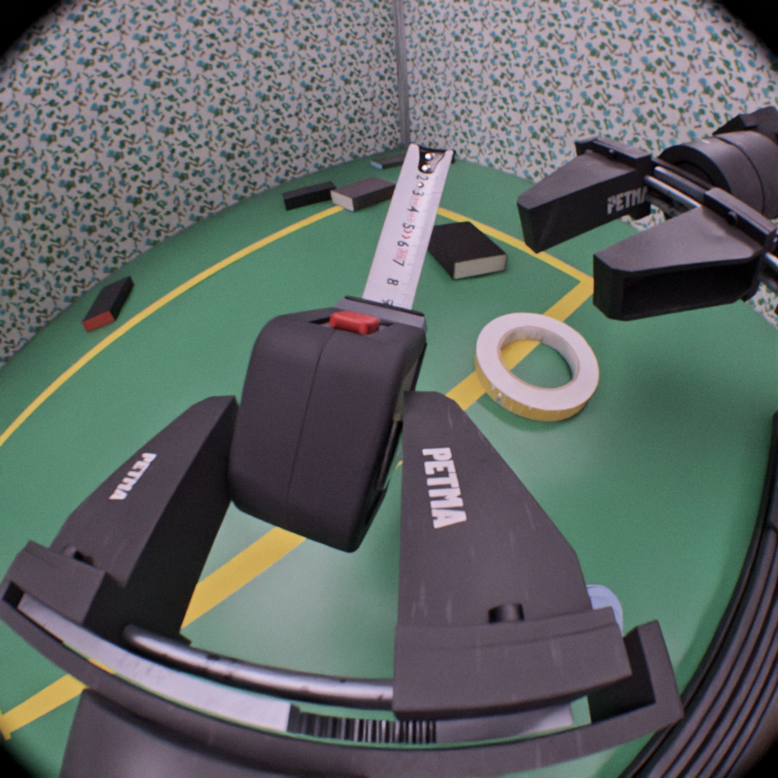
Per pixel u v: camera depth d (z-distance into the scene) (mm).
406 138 775
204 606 206
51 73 183
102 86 277
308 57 483
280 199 617
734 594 159
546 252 441
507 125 566
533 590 51
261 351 94
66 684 142
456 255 391
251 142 561
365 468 91
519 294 383
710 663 129
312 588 216
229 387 326
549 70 405
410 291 155
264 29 381
